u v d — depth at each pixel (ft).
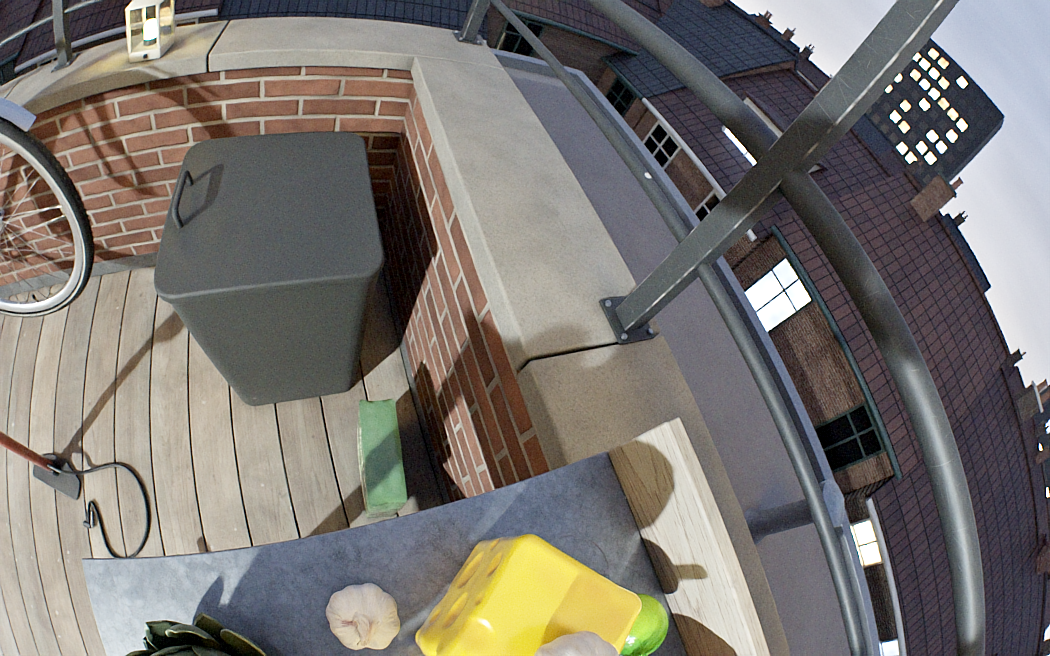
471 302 2.402
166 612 0.510
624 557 1.082
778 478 5.619
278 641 0.619
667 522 1.040
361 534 0.852
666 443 1.031
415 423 3.918
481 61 3.173
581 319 1.969
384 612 0.677
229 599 0.618
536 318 1.858
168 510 2.387
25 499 1.367
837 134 1.017
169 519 2.353
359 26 2.820
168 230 1.725
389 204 4.148
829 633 4.319
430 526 0.933
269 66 2.306
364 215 2.381
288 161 2.349
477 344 2.396
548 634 0.615
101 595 0.417
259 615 0.633
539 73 9.873
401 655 0.723
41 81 1.032
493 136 2.525
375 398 3.874
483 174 2.260
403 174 3.542
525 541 0.713
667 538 1.041
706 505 0.940
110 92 1.600
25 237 1.759
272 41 2.261
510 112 2.803
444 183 2.607
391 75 2.971
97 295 2.811
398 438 2.714
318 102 2.888
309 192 2.295
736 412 5.957
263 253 1.956
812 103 1.015
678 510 1.002
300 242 2.094
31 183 1.480
